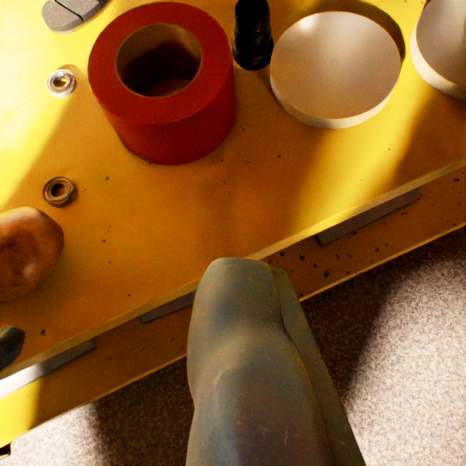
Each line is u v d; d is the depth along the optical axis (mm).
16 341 293
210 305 68
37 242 382
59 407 762
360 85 456
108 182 462
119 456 861
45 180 468
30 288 396
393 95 469
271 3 519
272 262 814
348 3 511
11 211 398
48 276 434
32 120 492
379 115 463
